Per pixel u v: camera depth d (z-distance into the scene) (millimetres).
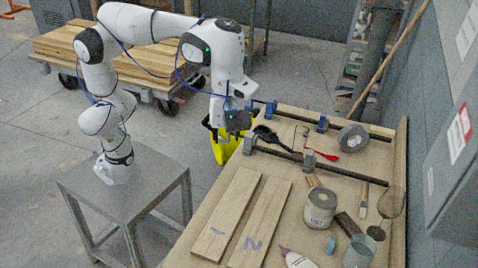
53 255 1925
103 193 1439
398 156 1494
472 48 1018
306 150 1593
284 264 1125
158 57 2949
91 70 1148
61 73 3217
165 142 2756
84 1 3917
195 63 865
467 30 1114
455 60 1159
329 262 1138
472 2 1154
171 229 2098
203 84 3351
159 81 2821
